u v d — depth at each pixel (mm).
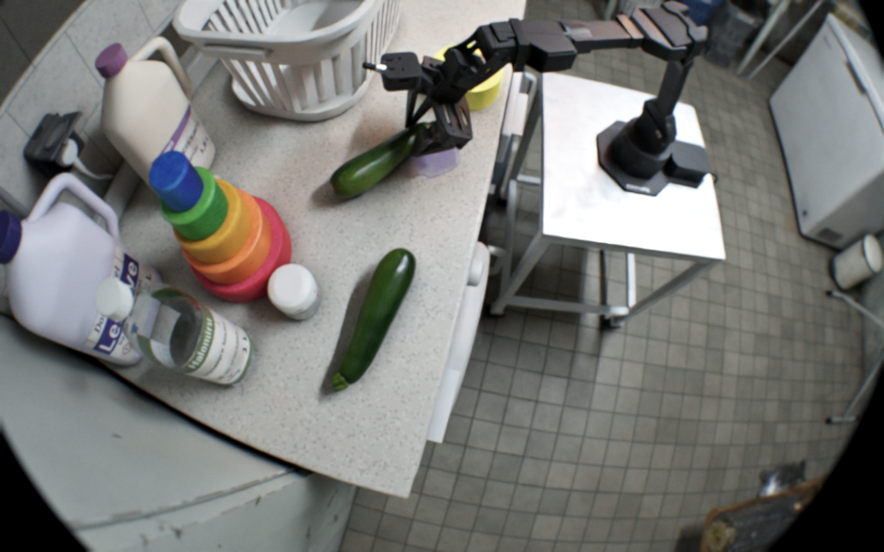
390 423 486
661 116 756
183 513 202
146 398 498
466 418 1291
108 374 503
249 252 486
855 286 1477
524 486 1177
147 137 477
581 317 1454
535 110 1146
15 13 297
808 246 1595
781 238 1615
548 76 1035
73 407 266
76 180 378
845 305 1430
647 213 858
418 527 1108
